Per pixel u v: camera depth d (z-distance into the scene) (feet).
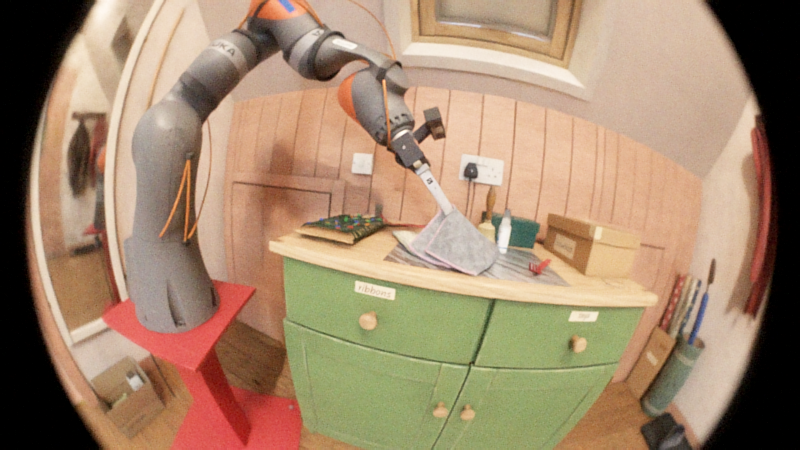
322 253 1.329
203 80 0.983
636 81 1.386
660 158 1.876
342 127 2.776
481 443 1.414
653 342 2.008
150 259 0.817
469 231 1.394
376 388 1.484
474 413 1.251
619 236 1.272
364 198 2.848
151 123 0.663
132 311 0.783
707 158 1.253
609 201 2.223
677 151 1.632
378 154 2.740
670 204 1.910
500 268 1.425
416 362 1.355
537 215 2.474
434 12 2.129
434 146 2.600
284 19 1.133
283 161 3.007
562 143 2.279
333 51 1.306
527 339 1.193
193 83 0.937
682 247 1.886
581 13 1.400
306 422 1.764
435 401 1.384
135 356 1.336
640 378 1.944
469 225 1.417
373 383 1.480
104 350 0.792
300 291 1.444
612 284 1.192
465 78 2.290
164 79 1.569
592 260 1.350
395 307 1.321
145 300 0.774
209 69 0.958
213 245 3.245
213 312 1.207
